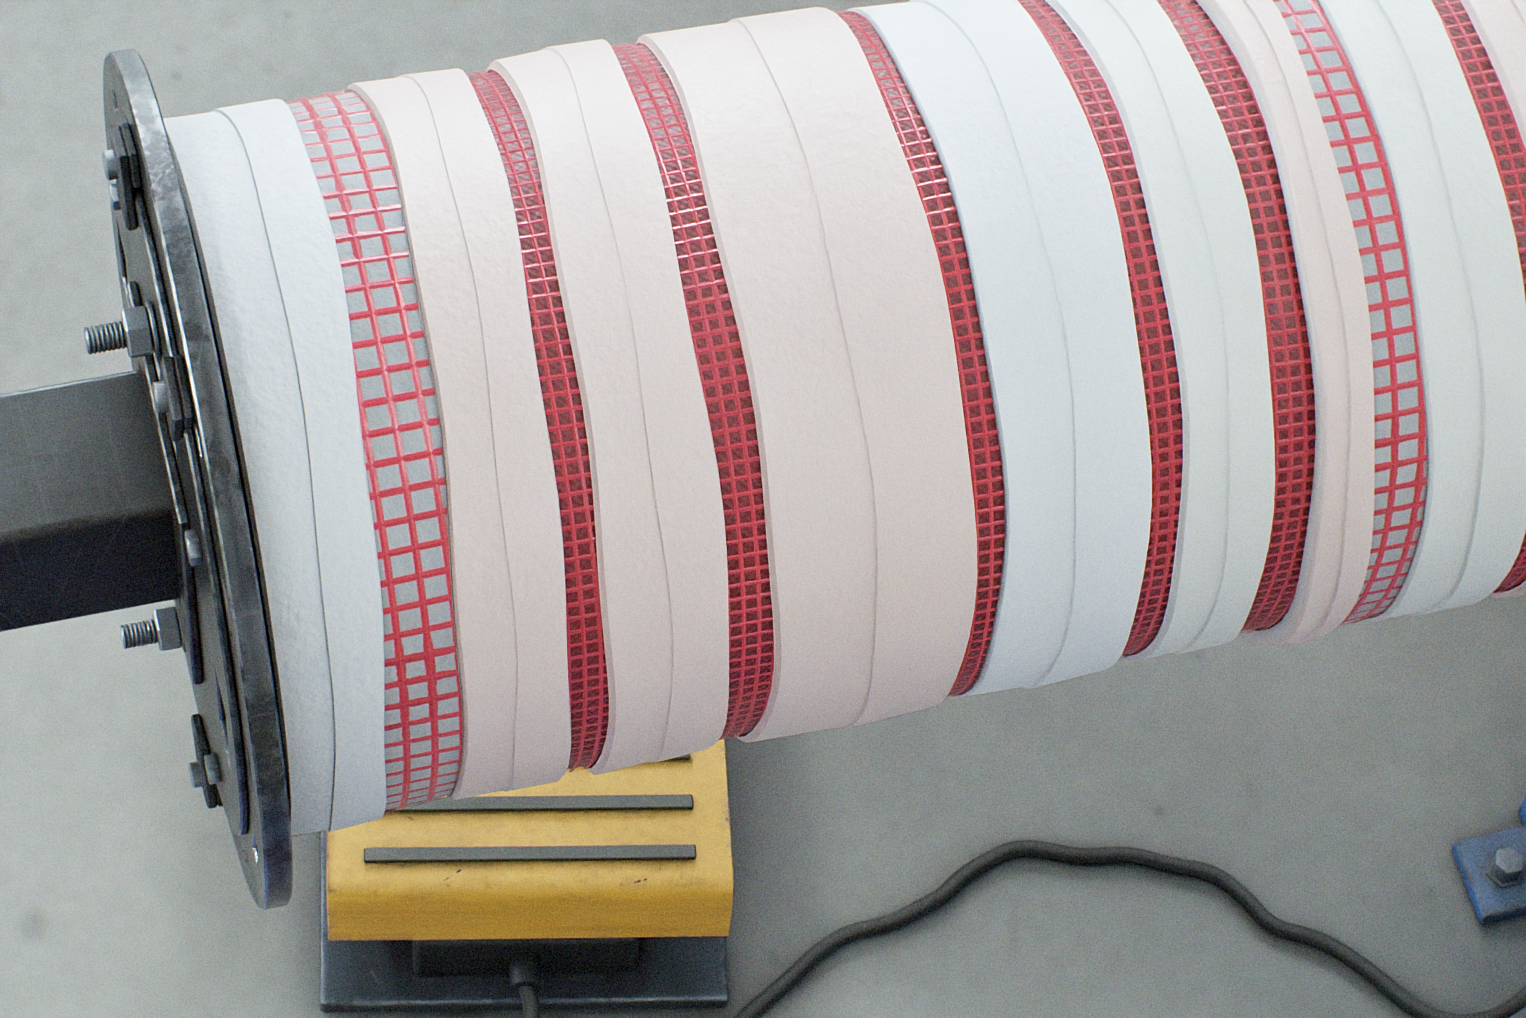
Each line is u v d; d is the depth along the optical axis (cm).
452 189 104.0
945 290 104.8
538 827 197.0
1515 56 109.2
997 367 104.9
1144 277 106.0
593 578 103.6
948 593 106.9
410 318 102.1
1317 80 108.4
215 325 101.1
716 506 103.4
